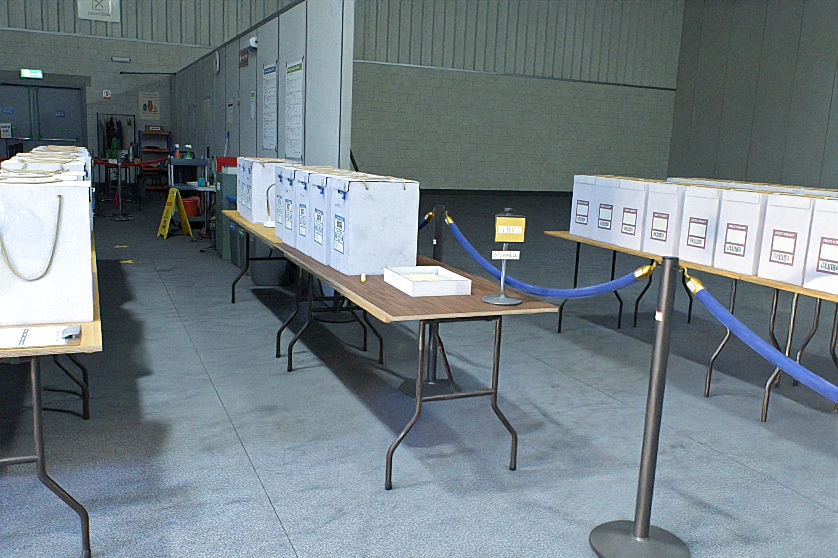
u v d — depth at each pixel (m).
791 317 3.732
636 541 2.478
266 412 3.600
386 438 3.353
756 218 3.790
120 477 2.859
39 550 2.344
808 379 1.876
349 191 3.245
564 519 2.695
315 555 2.388
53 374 4.005
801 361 4.959
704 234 4.123
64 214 2.240
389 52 18.128
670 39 21.435
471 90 19.190
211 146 11.282
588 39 20.359
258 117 8.141
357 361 4.496
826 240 3.438
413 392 3.920
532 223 13.158
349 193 3.246
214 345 4.693
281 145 7.221
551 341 5.173
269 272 6.590
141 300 5.833
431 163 19.119
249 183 5.116
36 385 2.151
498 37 19.224
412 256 3.428
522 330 5.445
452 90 18.977
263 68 7.809
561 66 20.176
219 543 2.432
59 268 2.262
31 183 2.247
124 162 12.094
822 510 2.858
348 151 5.567
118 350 4.492
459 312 2.690
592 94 20.694
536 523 2.657
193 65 12.836
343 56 5.419
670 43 21.451
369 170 18.479
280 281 6.643
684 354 4.997
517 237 2.839
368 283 3.153
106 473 2.887
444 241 10.189
